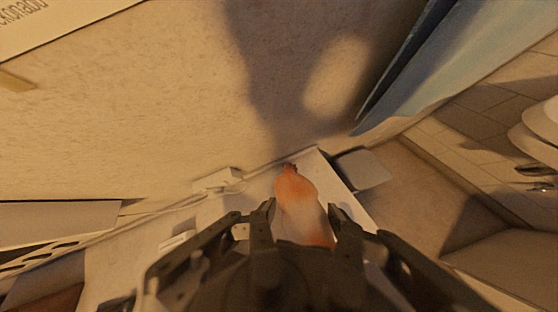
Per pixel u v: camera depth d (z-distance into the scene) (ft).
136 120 0.568
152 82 0.469
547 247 1.969
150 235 1.720
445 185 3.128
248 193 1.717
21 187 0.649
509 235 2.408
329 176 1.598
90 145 0.590
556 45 1.460
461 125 2.503
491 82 1.961
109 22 0.326
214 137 0.862
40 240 0.706
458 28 0.482
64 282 1.652
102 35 0.339
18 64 0.330
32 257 0.828
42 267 1.832
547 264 1.774
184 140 0.783
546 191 2.006
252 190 1.727
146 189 1.132
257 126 0.931
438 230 2.762
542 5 0.557
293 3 0.423
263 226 0.247
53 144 0.528
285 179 0.474
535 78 1.654
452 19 0.439
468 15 0.445
